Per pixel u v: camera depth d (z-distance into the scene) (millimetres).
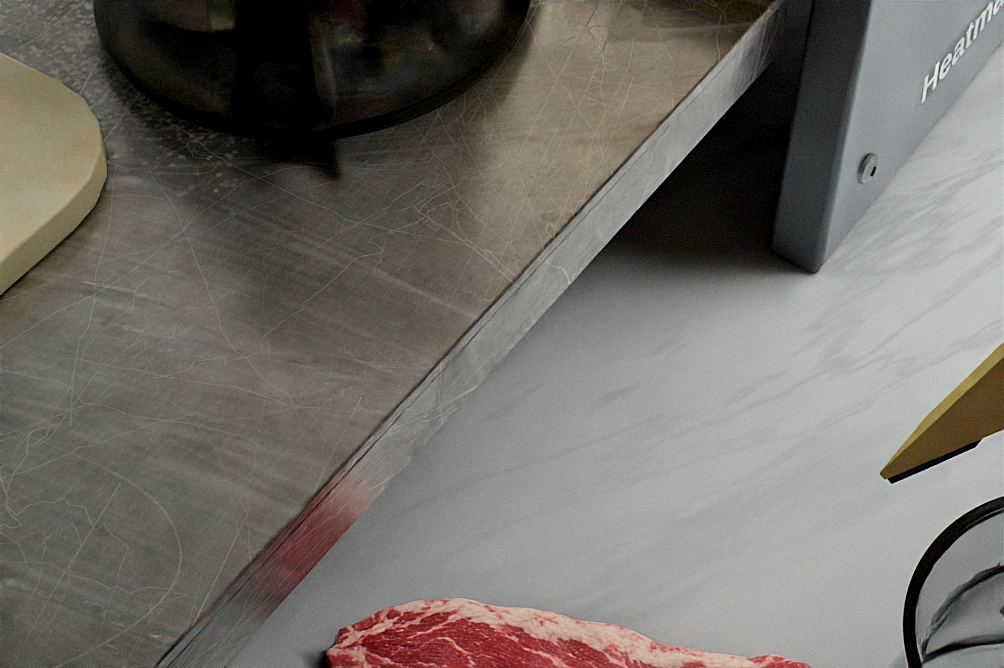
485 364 625
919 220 811
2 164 619
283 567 565
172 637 533
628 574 694
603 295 774
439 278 619
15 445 568
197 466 568
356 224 630
